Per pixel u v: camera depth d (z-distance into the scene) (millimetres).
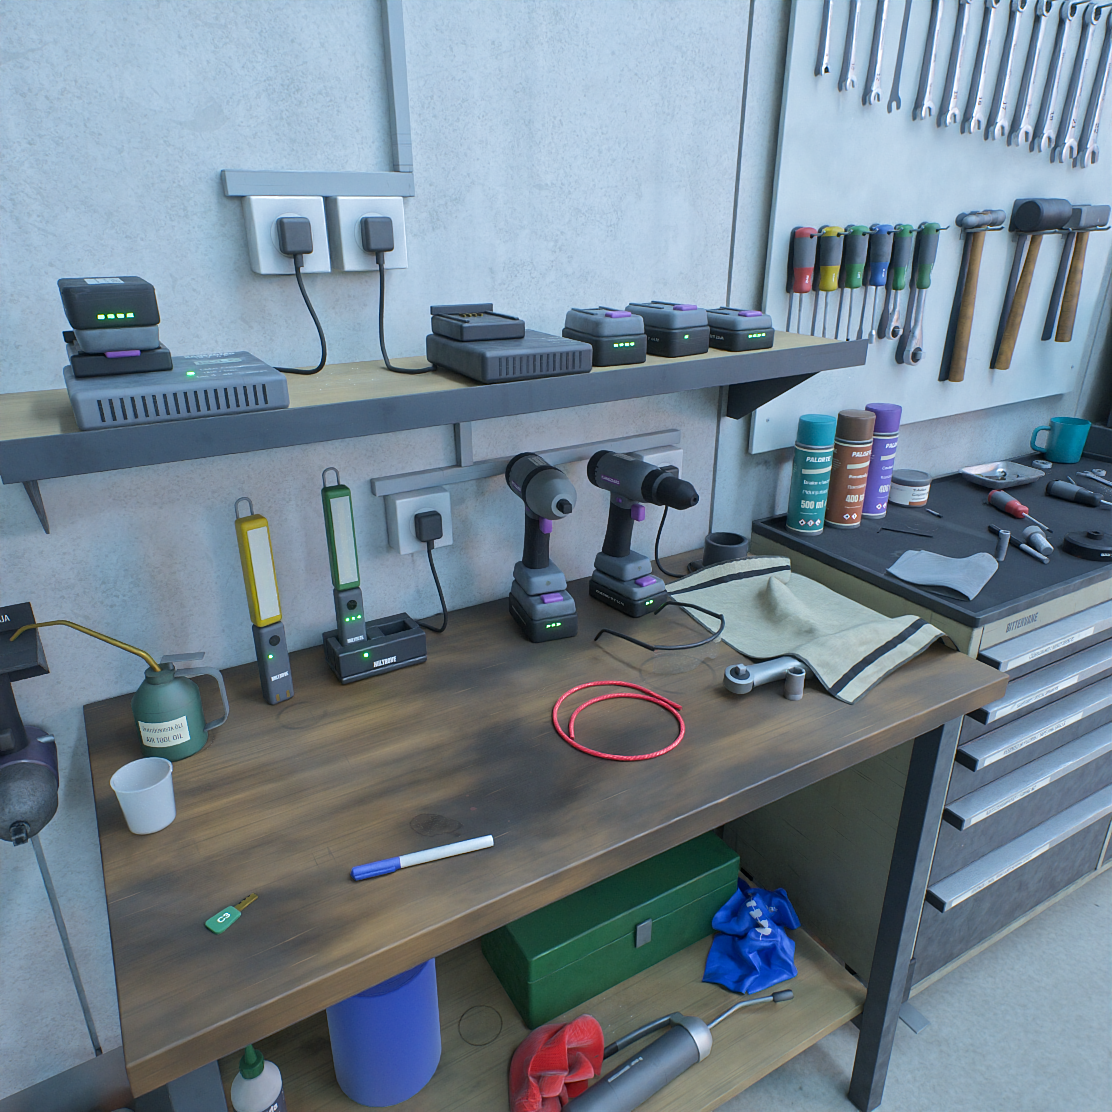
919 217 1528
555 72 1129
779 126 1319
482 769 949
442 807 890
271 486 1122
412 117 1056
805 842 1626
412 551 1207
